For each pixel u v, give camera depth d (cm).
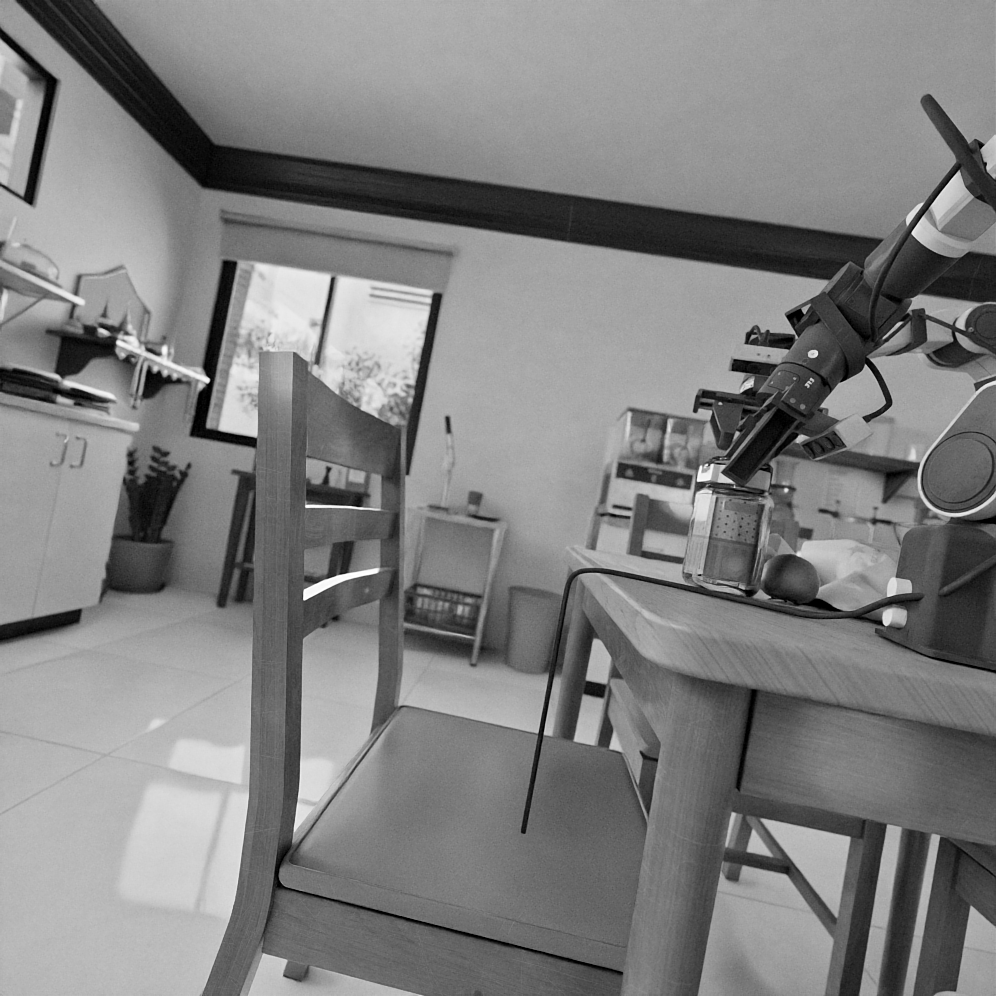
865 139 227.0
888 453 295.4
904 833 93.2
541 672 273.0
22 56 214.3
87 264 257.0
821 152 238.4
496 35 209.5
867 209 269.9
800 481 297.6
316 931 46.7
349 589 68.8
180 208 309.5
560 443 306.6
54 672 174.8
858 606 54.3
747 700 32.2
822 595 56.2
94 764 129.6
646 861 33.3
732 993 96.4
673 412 303.3
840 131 225.2
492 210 310.7
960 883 76.2
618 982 44.5
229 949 46.5
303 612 52.4
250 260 318.5
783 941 112.0
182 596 296.2
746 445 49.5
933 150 226.3
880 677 28.1
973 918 132.1
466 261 313.2
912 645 35.0
